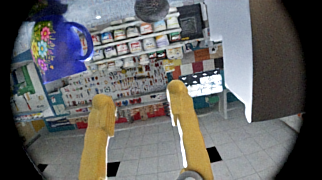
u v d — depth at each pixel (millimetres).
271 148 3138
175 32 3032
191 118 110
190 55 4302
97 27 3347
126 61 3304
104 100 133
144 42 3116
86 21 349
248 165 2909
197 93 4550
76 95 5781
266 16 134
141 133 5241
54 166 4028
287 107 160
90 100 5872
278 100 159
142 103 5784
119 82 5638
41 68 218
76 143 5298
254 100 164
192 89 4524
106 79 5608
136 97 5441
